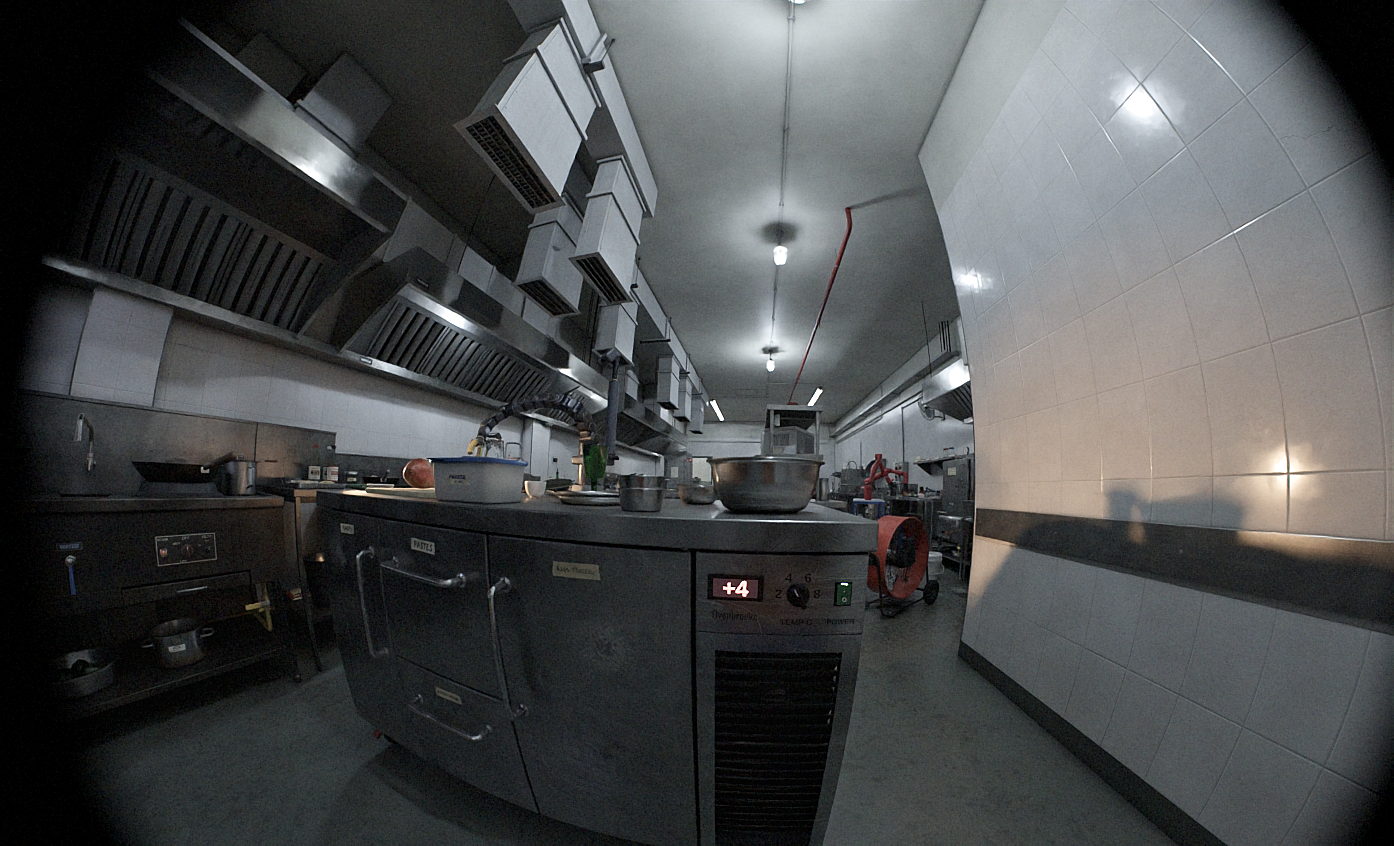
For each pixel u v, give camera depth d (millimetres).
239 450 658
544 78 710
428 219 1457
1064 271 796
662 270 3440
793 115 1481
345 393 1421
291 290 759
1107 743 515
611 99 1164
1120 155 377
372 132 865
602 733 499
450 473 547
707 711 486
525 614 513
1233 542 285
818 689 716
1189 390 409
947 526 3438
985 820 530
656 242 2929
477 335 2198
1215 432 343
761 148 1793
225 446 577
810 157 1841
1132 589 592
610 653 500
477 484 547
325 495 559
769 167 1978
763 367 6754
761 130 1628
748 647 484
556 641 508
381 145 998
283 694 526
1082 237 662
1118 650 595
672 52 1020
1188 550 414
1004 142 843
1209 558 347
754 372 7085
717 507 743
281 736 374
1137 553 587
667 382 5228
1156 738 360
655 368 6860
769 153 1837
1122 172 401
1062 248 771
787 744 475
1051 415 1001
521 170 880
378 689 553
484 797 593
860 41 879
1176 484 470
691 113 1483
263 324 684
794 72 1152
